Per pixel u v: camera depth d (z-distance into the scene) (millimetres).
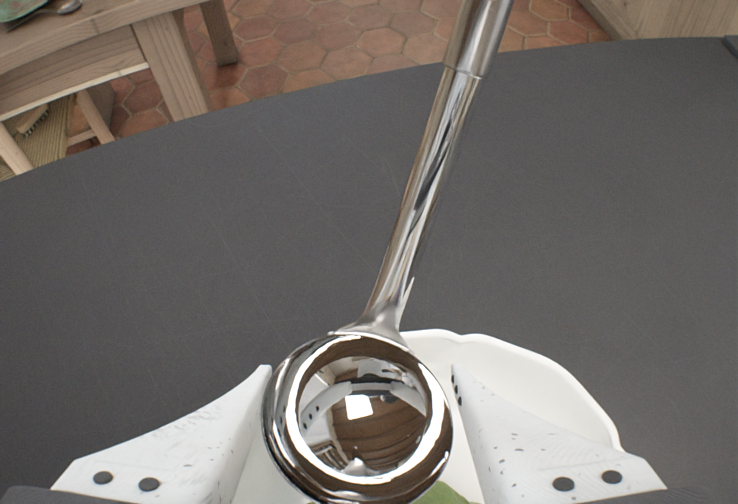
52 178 433
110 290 370
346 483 151
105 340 350
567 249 367
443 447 152
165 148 438
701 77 461
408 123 434
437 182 134
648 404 305
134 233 395
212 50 1747
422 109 442
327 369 169
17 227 408
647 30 1417
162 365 339
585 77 458
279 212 396
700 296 340
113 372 337
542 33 1712
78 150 1552
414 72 467
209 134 442
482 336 286
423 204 137
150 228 396
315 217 392
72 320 359
